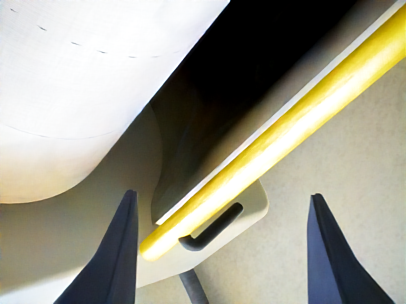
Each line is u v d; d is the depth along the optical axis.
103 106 0.393
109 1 0.308
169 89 0.580
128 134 0.600
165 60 0.379
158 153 0.606
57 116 0.387
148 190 0.581
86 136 0.421
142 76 0.380
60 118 0.389
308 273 0.179
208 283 0.870
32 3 0.310
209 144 0.484
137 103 0.421
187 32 0.359
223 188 0.424
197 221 0.458
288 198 0.730
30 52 0.337
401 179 0.611
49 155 0.427
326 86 0.344
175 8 0.326
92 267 0.151
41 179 0.456
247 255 0.800
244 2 0.491
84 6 0.310
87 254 0.521
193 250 0.480
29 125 0.391
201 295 0.847
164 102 0.589
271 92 0.421
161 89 0.589
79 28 0.322
